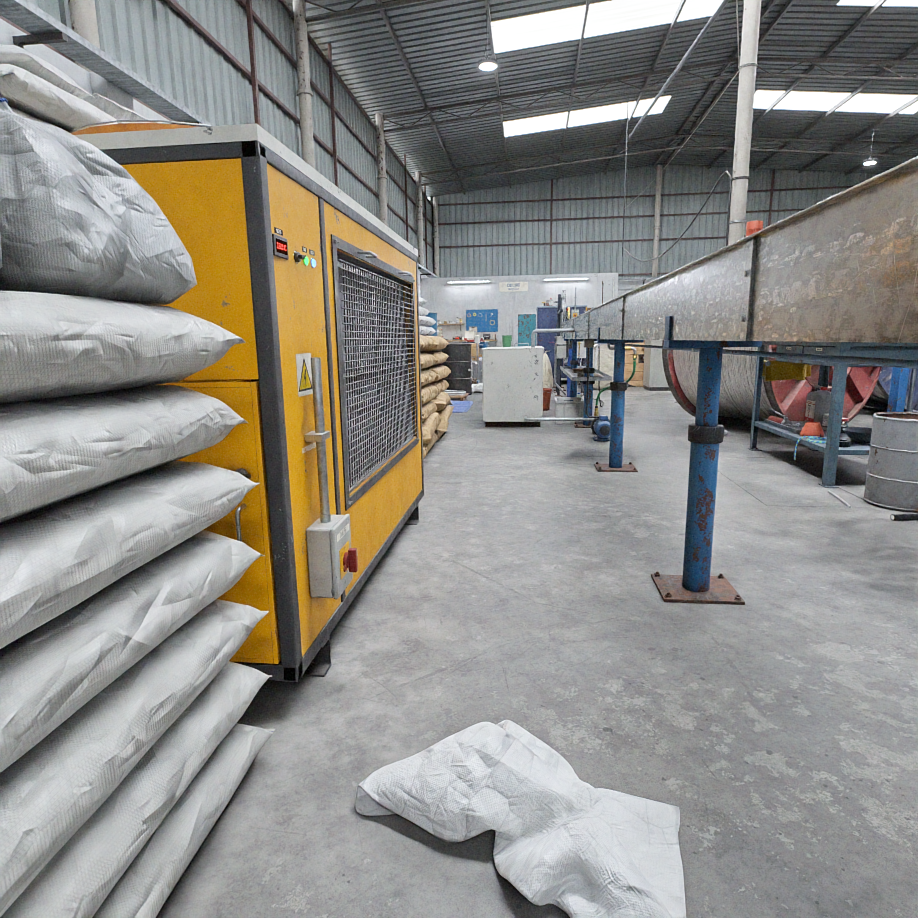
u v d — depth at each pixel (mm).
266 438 1305
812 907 934
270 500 1332
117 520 809
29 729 655
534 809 1049
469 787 1053
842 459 4244
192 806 1012
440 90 12050
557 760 1146
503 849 1033
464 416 6961
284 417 1324
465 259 20633
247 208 1213
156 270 937
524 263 20427
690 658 1660
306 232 1457
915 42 10954
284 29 8248
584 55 11204
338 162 10605
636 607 1978
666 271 19913
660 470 3991
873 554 2416
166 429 904
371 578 2256
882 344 3308
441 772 1085
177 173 1220
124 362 815
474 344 14088
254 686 1192
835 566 2298
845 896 951
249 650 1411
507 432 5719
